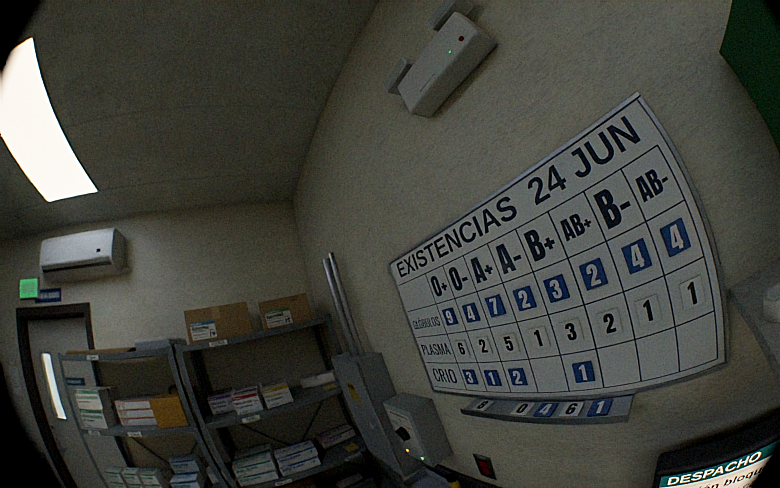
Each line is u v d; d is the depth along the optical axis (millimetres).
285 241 1788
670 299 208
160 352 704
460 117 519
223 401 894
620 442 231
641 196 245
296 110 1132
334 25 763
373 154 831
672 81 166
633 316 258
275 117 1117
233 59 702
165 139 837
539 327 398
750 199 91
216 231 1501
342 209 1088
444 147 571
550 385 375
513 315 449
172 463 487
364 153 881
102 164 634
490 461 500
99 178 675
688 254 186
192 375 1013
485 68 440
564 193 350
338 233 1155
